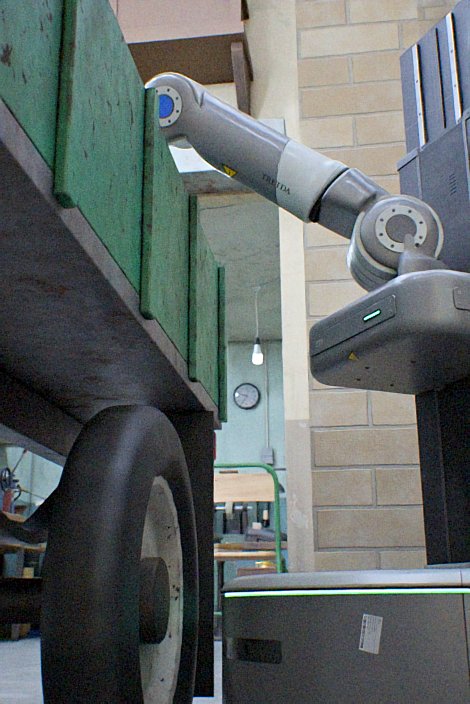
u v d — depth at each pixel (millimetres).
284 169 1231
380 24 2173
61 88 722
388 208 1183
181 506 1175
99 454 925
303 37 2195
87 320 966
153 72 5045
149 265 987
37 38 678
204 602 1323
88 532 855
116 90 918
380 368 1152
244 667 979
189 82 1279
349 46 2168
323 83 2147
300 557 4291
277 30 5209
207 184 4849
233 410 7976
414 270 1143
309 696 884
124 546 862
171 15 4863
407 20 2165
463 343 1044
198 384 1339
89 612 828
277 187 1241
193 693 1169
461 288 1013
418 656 835
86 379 1215
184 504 1178
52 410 1332
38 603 1040
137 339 1035
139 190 1002
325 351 1162
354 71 2145
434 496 1241
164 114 1281
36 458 8115
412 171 1388
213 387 1488
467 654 822
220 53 4874
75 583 834
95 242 812
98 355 1100
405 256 1157
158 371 1176
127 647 846
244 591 997
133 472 916
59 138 708
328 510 1842
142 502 924
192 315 1278
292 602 926
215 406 1500
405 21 2165
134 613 868
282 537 5488
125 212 932
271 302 7119
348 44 2170
